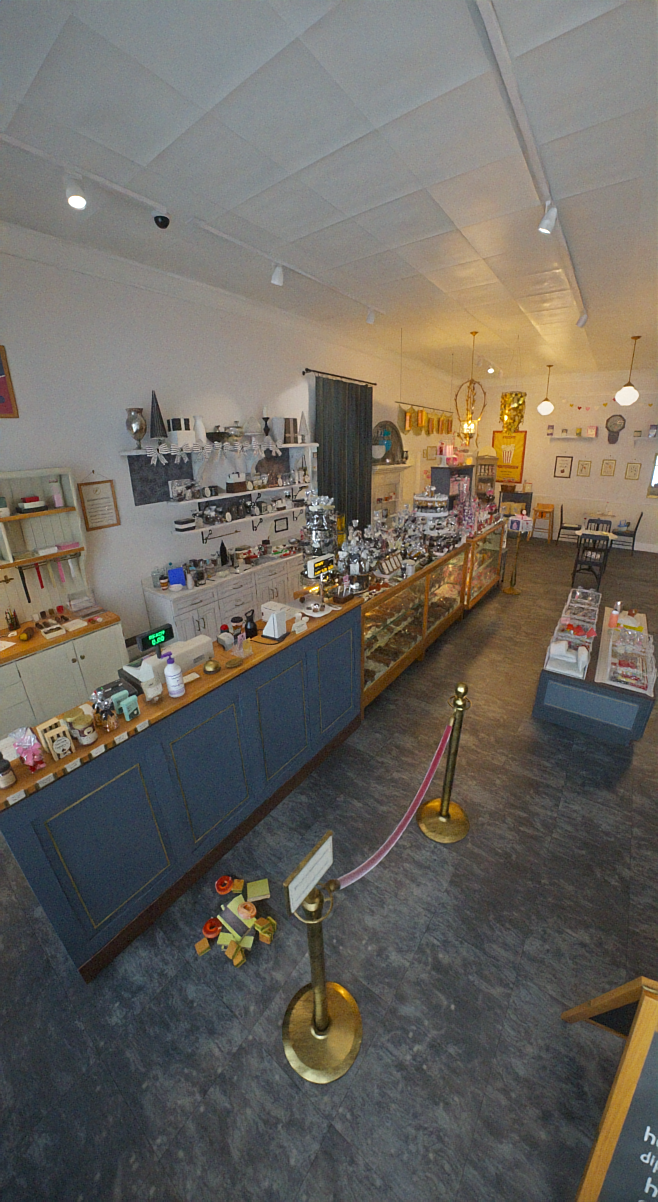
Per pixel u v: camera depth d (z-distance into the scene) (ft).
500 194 7.216
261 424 14.806
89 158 5.921
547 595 18.844
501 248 9.383
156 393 11.277
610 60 4.379
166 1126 3.785
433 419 20.330
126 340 10.240
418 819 7.545
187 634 11.988
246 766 7.032
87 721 4.538
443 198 7.415
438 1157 3.561
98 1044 4.408
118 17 3.832
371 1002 4.843
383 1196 3.343
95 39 4.063
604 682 9.178
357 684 9.812
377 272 10.919
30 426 8.907
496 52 4.259
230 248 9.288
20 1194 3.313
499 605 17.815
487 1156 3.548
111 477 10.759
